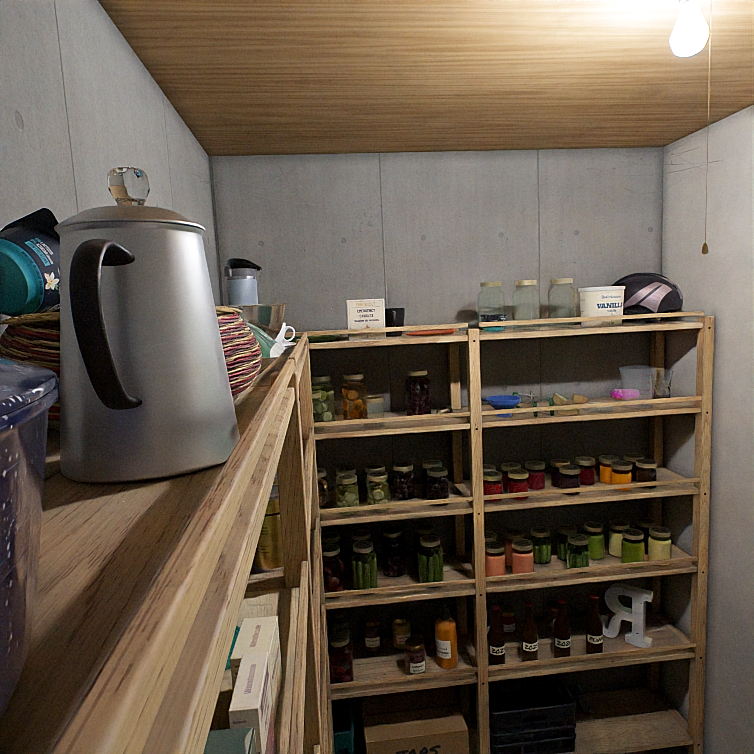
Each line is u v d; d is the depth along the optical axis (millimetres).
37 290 570
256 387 817
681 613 2242
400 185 2086
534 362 2223
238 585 235
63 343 375
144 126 1234
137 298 362
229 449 407
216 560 179
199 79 1347
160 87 1383
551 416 1942
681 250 2107
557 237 2173
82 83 903
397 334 1977
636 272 2224
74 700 159
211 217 1988
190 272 387
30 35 739
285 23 1105
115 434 360
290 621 737
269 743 483
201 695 161
